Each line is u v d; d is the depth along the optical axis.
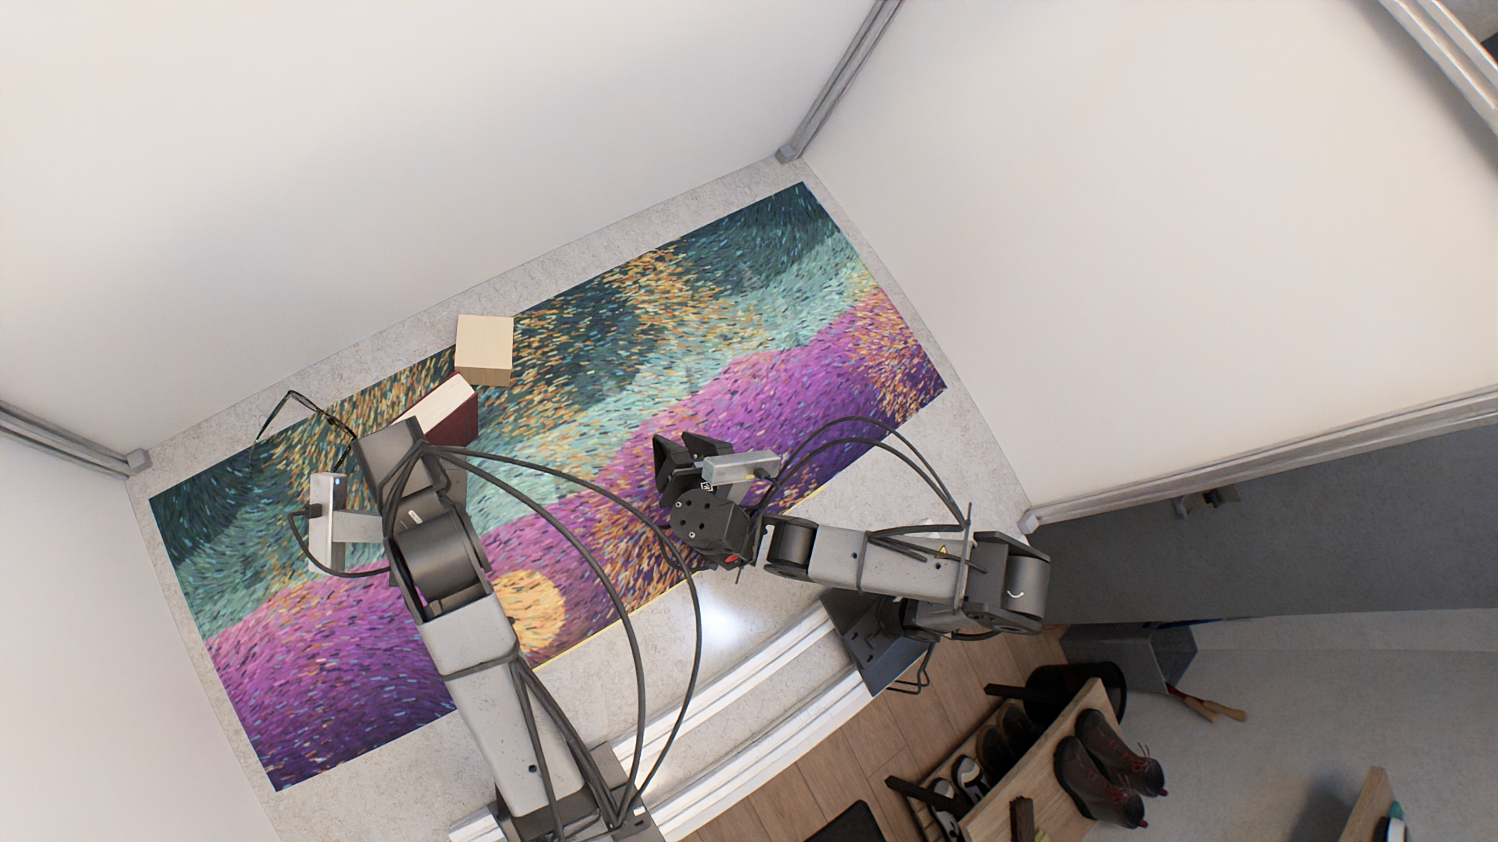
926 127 0.835
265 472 0.919
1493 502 0.310
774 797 1.504
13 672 0.455
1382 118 0.251
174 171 0.492
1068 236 0.678
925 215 0.924
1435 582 0.386
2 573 0.512
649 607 0.872
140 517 0.890
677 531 0.645
